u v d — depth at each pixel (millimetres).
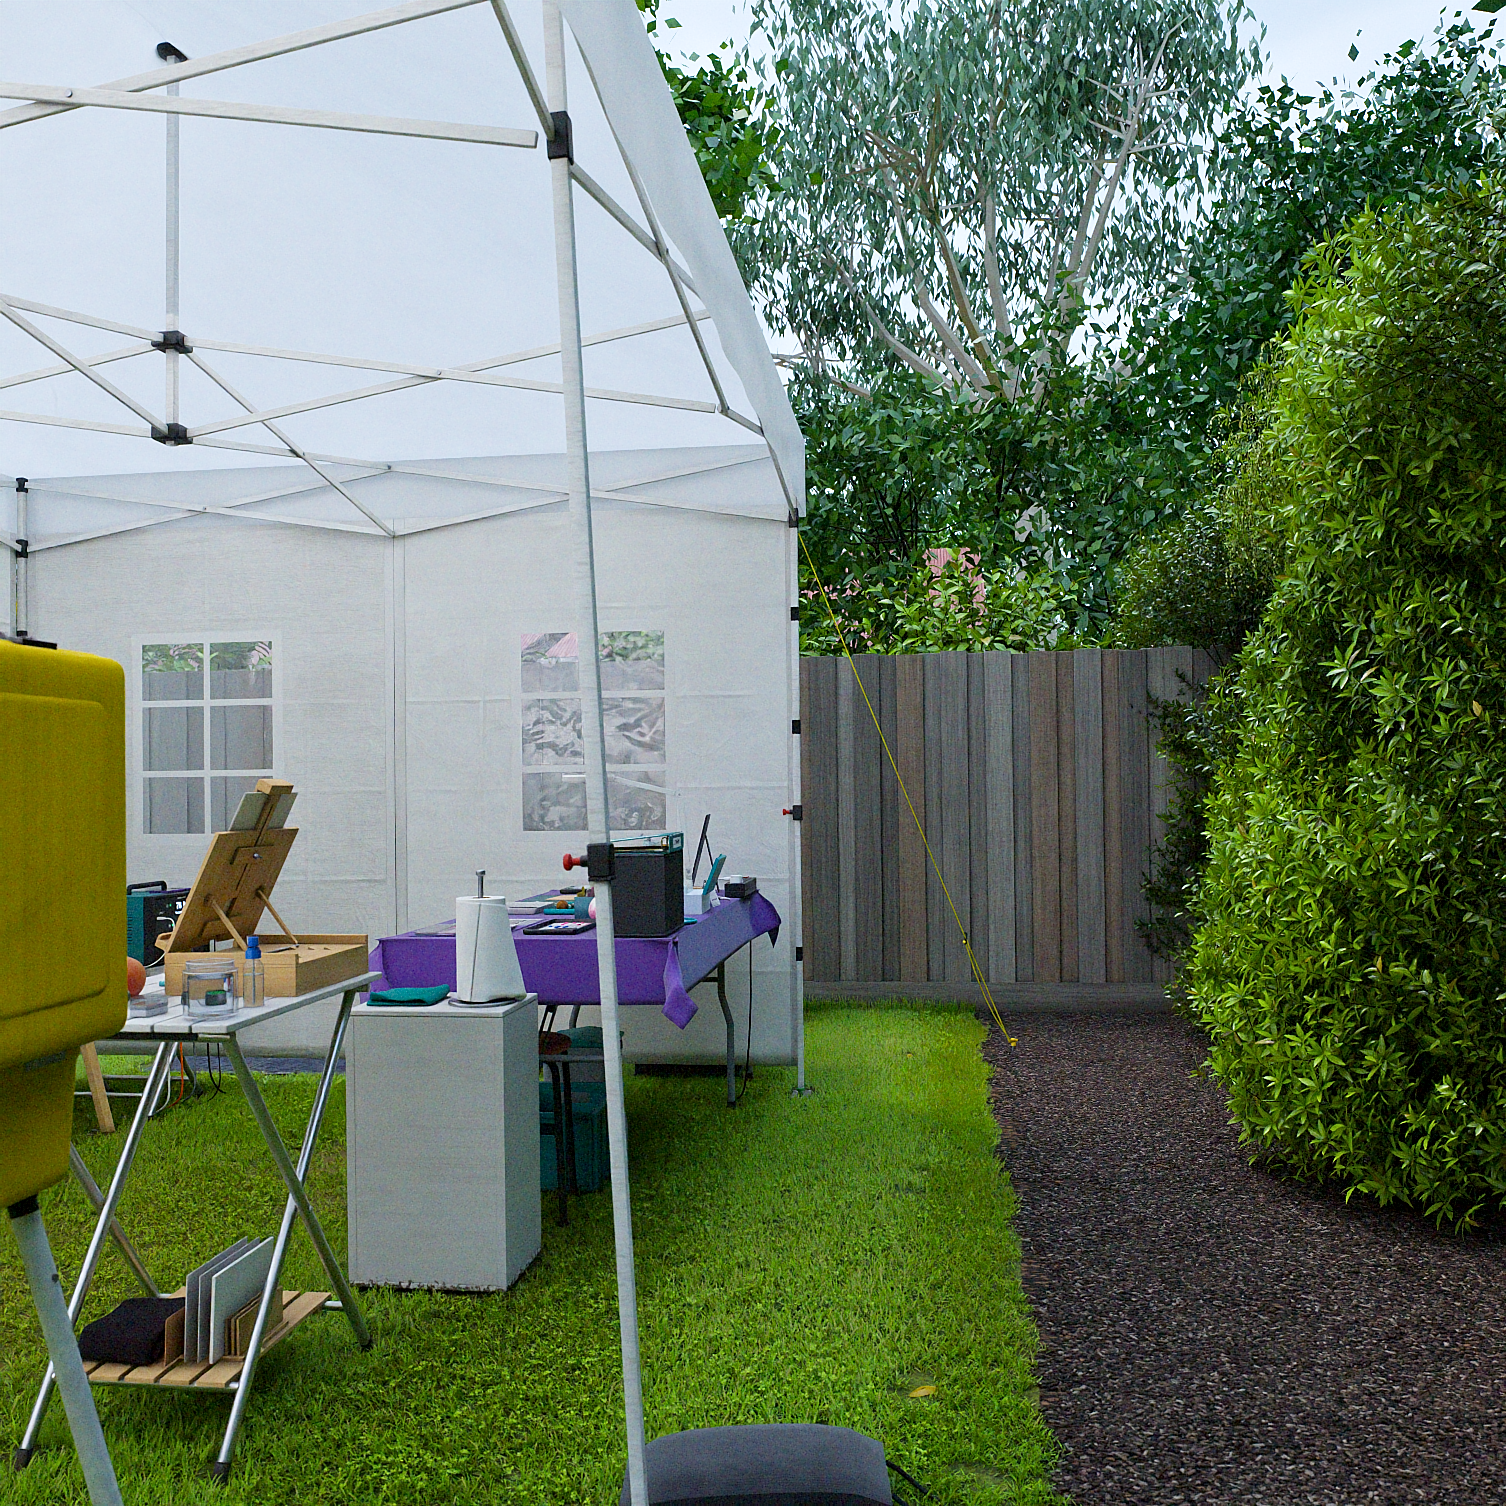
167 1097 4650
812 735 6735
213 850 2475
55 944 1329
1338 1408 2391
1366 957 3447
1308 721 4169
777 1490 1981
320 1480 2163
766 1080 5109
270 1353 2661
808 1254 3220
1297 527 4159
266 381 4750
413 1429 2376
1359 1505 2070
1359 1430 2314
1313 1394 2452
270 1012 2303
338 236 4162
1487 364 3289
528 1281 3091
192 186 4032
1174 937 6388
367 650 5171
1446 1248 3195
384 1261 3031
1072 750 6589
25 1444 2253
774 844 4964
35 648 1323
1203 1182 3765
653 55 2295
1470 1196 3591
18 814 1277
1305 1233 3324
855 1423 2381
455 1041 3017
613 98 2008
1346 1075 3423
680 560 5022
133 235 4192
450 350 4572
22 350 4510
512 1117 3062
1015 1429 2323
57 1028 1334
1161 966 6524
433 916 5124
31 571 5350
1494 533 3096
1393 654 3306
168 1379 2277
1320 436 3243
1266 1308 2855
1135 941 6528
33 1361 2644
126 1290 3050
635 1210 3549
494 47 2445
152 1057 5732
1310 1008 3643
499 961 3084
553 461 5105
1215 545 6027
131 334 3474
